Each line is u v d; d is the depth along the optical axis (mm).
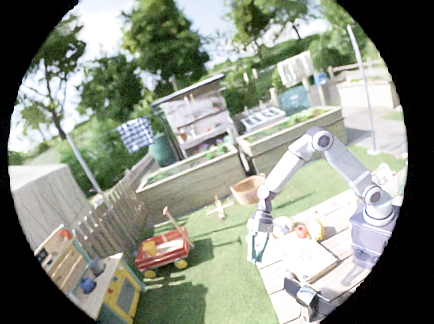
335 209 1293
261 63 18555
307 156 519
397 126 2658
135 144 2055
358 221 603
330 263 662
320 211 1346
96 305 1087
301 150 515
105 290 1228
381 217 527
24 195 2090
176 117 5090
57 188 2927
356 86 4263
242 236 2027
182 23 8825
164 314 1426
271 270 796
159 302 1568
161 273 1932
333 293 570
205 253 1995
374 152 2356
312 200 2094
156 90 11190
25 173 2678
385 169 1238
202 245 2138
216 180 2931
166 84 11677
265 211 562
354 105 4606
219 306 1349
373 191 508
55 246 1313
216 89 4979
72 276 1337
